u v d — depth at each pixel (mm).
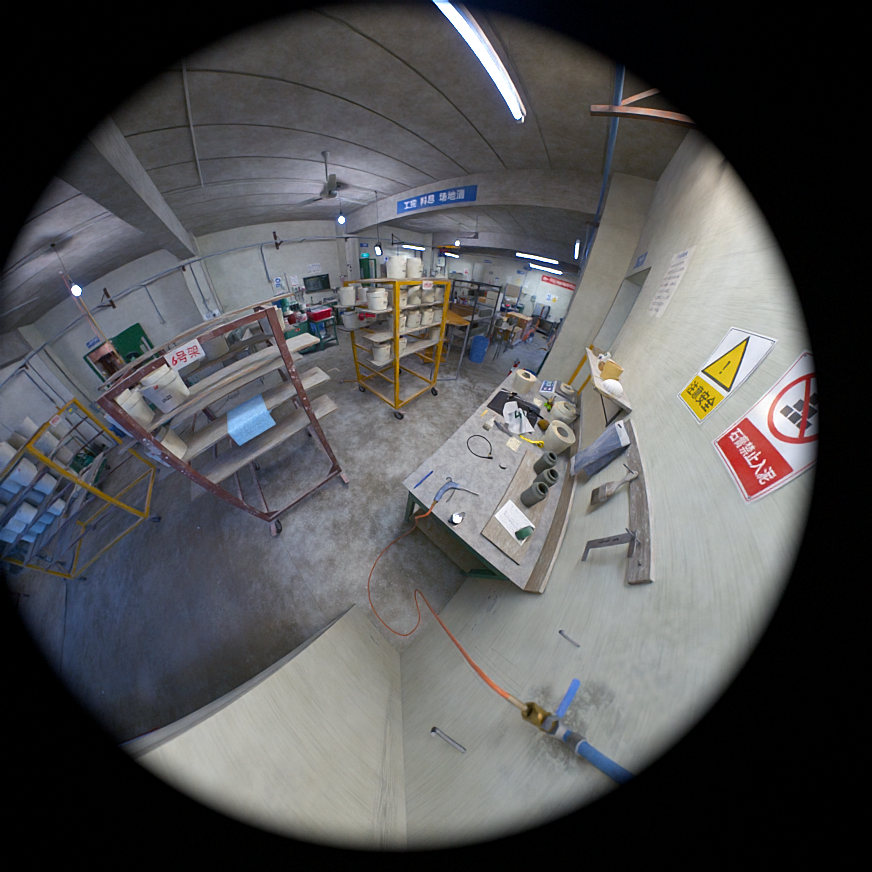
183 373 700
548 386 1304
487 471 839
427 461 890
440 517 694
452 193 1613
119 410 264
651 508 204
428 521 1201
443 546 1078
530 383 1215
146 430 392
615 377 554
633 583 145
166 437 500
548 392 1235
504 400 1241
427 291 1509
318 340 840
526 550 550
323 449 1655
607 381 538
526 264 4923
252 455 903
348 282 1487
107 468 1226
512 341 3990
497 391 1323
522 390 1291
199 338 412
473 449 936
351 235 3624
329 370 3107
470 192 1464
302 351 3546
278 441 983
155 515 1007
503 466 854
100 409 1343
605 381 550
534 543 575
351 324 1676
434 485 798
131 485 1079
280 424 1083
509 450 924
